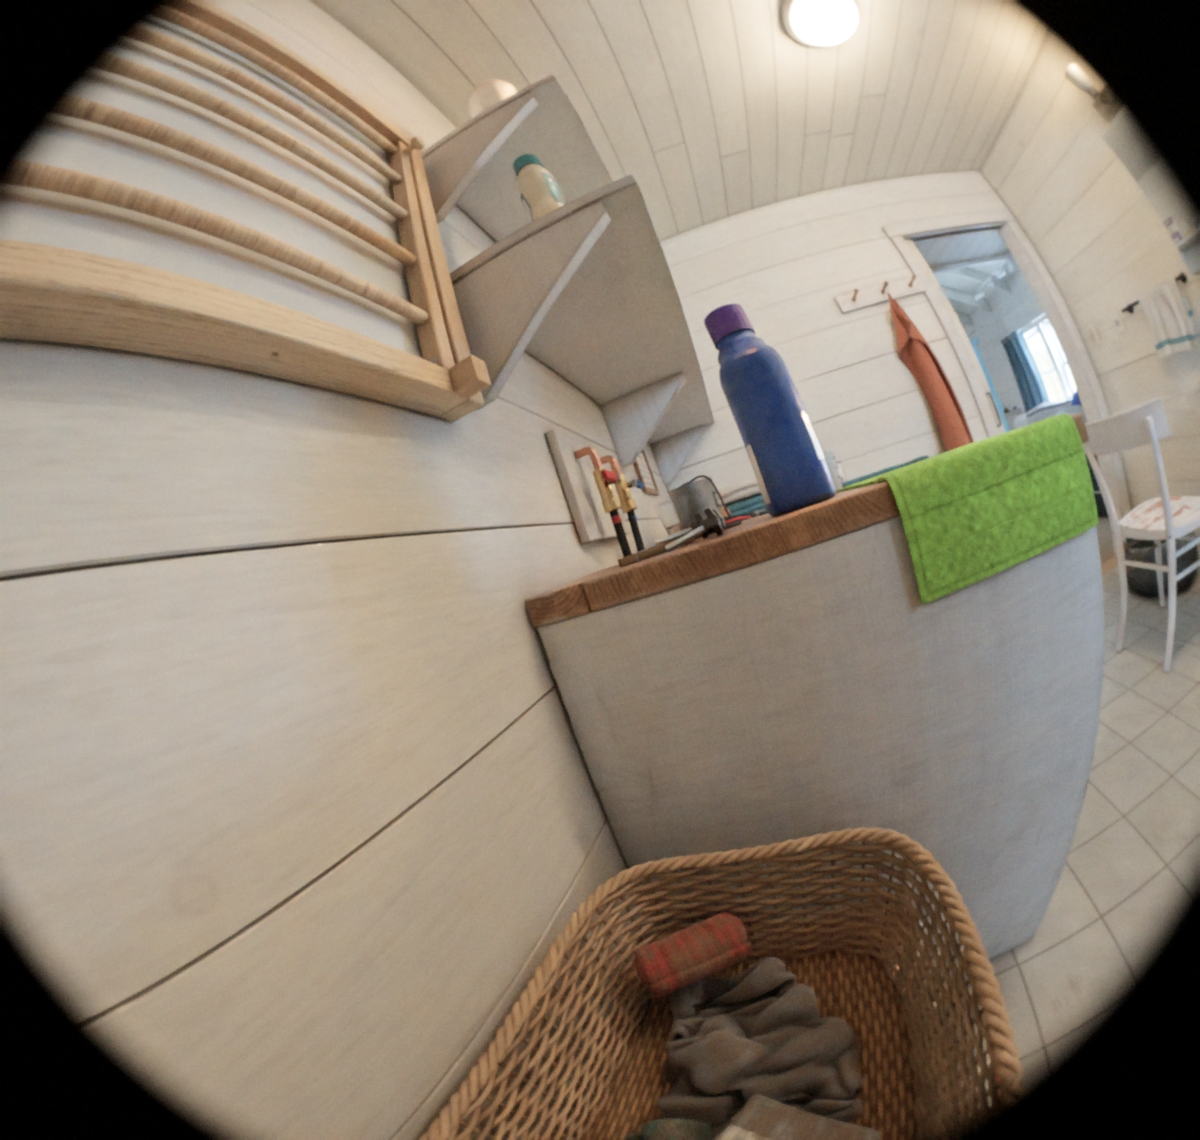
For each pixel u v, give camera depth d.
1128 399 0.721
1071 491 0.228
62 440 0.085
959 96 0.499
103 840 0.062
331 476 0.266
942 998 0.095
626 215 0.422
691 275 1.669
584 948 0.257
